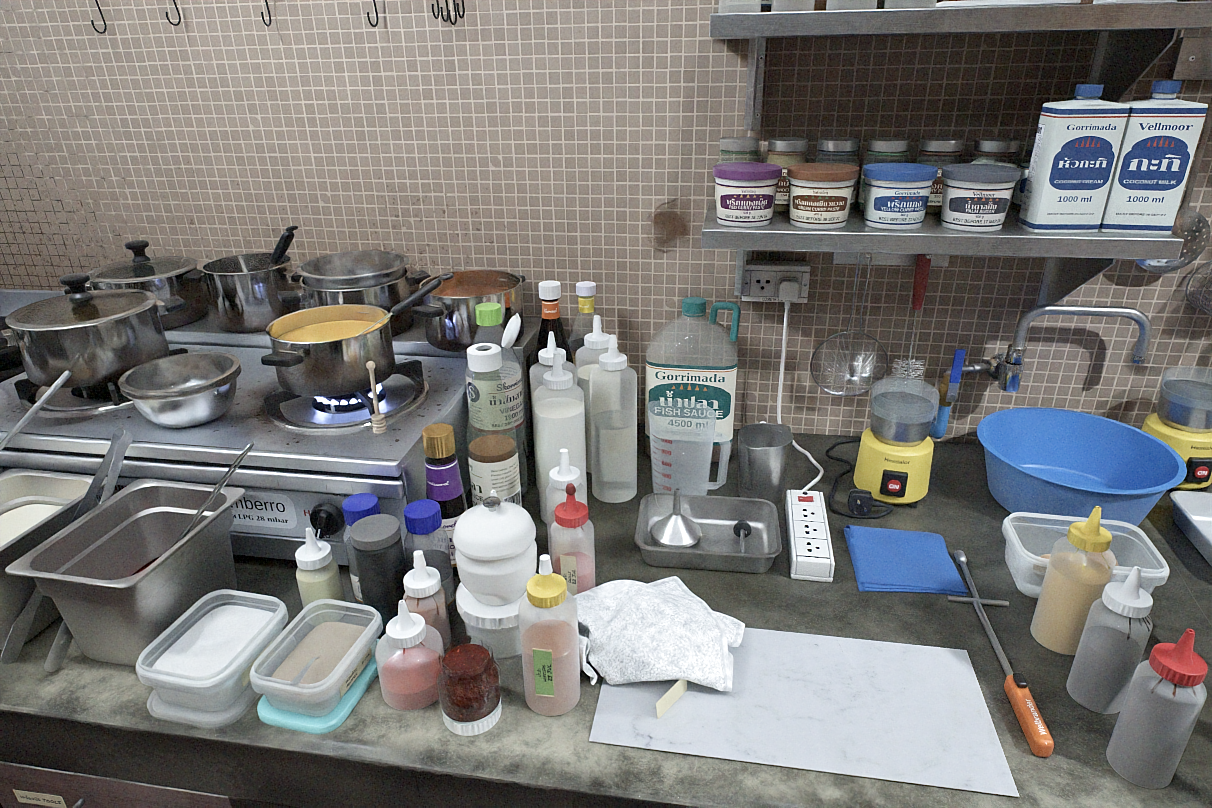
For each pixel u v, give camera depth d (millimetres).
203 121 1500
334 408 1185
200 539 1006
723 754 846
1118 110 1048
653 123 1360
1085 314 1311
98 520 1036
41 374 1188
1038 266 1351
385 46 1383
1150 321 1357
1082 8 986
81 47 1480
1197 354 1367
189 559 989
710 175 1381
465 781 837
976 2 1008
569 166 1417
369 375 1166
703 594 1101
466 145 1433
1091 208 1104
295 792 897
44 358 1173
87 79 1505
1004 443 1391
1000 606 1067
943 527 1244
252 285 1434
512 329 1107
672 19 1286
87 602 932
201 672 905
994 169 1128
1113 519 1178
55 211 1641
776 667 963
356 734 884
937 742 856
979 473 1399
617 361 1235
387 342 1193
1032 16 998
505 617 948
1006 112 1259
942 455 1462
